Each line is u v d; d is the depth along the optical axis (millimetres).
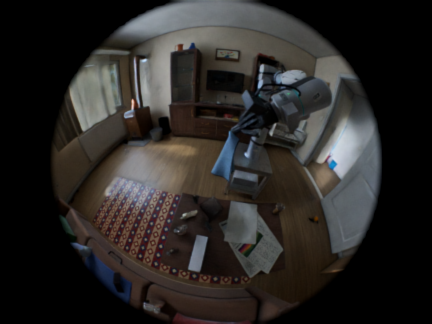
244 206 482
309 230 736
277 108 232
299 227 798
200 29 796
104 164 1262
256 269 241
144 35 599
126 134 2021
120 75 1103
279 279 399
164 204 975
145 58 1133
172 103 1707
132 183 1097
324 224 732
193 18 487
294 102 186
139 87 1444
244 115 331
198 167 1473
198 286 383
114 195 887
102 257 176
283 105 207
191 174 1360
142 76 1454
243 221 420
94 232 364
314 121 1330
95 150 1073
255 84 1533
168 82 1635
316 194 1155
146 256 517
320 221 786
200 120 1828
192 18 484
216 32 848
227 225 404
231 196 1150
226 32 835
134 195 974
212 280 461
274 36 696
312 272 321
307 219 856
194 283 426
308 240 642
